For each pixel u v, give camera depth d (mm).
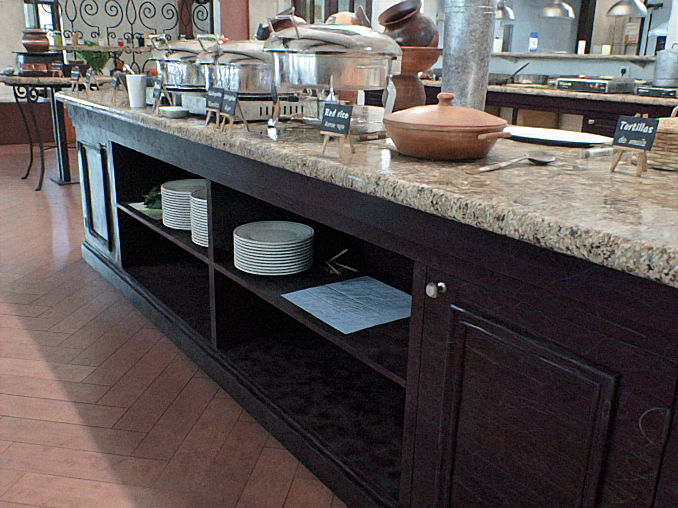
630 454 1035
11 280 3316
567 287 1054
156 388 2309
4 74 5226
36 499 1733
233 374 2246
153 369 2444
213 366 2349
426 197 1227
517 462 1236
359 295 1984
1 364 2452
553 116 5862
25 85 5115
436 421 1412
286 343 2411
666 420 968
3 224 4325
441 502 1431
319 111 2011
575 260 1033
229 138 1870
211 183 2173
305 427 1902
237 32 9315
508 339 1198
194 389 2309
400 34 2434
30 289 3202
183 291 2895
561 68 5842
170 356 2550
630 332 989
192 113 2482
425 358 1409
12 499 1731
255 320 2424
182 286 2955
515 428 1227
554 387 1137
